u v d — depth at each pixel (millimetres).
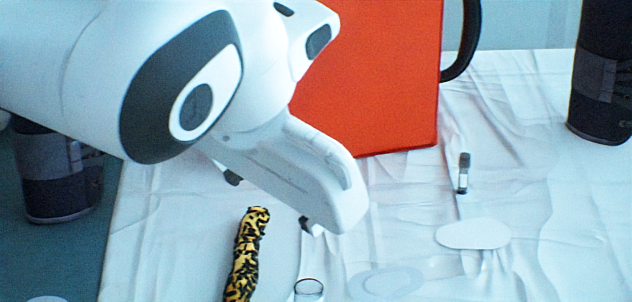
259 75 815
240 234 1236
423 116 1380
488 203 1313
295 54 847
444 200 1318
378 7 1287
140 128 716
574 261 1225
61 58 725
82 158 1264
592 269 1214
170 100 713
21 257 1237
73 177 1267
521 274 1207
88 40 722
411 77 1347
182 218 1291
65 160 1250
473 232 1263
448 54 1600
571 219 1287
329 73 1314
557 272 1210
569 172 1364
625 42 1336
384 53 1320
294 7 879
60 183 1262
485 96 1511
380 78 1336
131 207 1308
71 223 1288
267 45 811
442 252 1238
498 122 1457
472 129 1444
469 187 1339
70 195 1276
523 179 1352
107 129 719
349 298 1176
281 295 1180
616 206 1307
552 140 1422
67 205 1280
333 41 1294
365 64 1321
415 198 1321
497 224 1276
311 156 859
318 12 876
